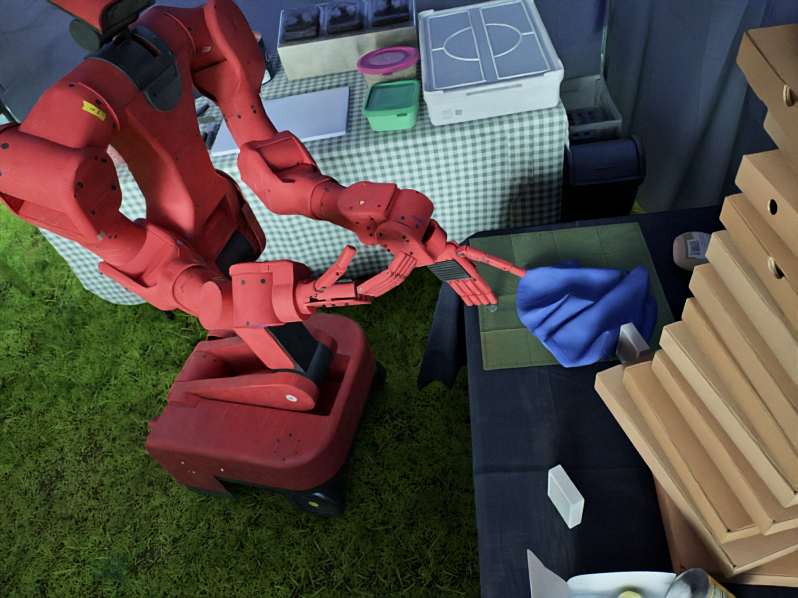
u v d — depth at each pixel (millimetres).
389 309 2207
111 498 1855
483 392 1047
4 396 2248
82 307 2533
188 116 1008
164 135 953
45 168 767
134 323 2418
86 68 834
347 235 1971
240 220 1242
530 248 1284
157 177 1015
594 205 2115
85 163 780
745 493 703
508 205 1876
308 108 1896
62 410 2148
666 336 819
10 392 2244
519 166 1766
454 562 1550
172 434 1538
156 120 928
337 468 1535
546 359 1071
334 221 1053
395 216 950
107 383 2195
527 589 814
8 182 779
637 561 816
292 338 1414
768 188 671
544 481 915
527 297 1182
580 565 824
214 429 1526
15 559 1764
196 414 1570
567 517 847
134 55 879
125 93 856
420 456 1779
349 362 1605
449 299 1489
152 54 942
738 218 707
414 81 1768
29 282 2719
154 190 1044
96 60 850
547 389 1029
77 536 1788
